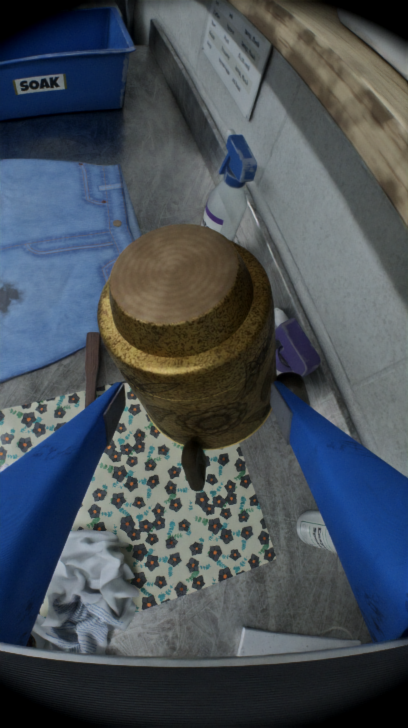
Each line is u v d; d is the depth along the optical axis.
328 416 0.536
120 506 0.483
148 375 0.124
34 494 0.085
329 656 0.053
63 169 0.683
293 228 0.536
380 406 0.442
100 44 0.835
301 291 0.557
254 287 0.131
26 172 0.662
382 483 0.089
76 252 0.611
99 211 0.657
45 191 0.652
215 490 0.517
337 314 0.484
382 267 0.386
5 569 0.063
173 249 0.126
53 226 0.623
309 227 0.497
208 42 0.608
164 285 0.119
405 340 0.379
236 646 0.443
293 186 0.507
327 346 0.524
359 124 0.095
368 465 0.097
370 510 0.079
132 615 0.419
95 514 0.473
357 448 0.107
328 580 0.497
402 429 0.411
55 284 0.583
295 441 0.131
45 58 0.599
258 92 0.521
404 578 0.061
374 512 0.078
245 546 0.495
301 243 0.526
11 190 0.637
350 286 0.446
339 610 0.483
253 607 0.466
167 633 0.435
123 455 0.510
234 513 0.507
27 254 0.592
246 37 0.487
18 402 0.510
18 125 0.719
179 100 0.820
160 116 0.808
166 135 0.784
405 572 0.062
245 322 0.125
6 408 0.503
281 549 0.503
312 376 0.555
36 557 0.073
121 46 0.706
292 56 0.112
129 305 0.117
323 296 0.505
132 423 0.529
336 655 0.053
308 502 0.536
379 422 0.450
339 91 0.098
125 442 0.517
